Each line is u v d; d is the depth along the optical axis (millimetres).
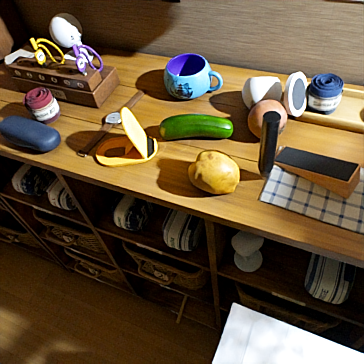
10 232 1464
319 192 579
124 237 895
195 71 805
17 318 1437
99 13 879
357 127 641
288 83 617
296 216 559
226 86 783
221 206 588
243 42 777
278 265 800
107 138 724
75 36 850
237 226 576
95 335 1358
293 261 802
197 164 569
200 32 802
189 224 807
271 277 785
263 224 557
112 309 1413
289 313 848
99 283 1489
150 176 647
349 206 556
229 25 759
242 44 781
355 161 612
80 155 699
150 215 915
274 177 609
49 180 1032
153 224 908
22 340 1380
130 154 685
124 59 900
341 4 636
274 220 559
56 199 922
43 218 1112
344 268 698
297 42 726
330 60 726
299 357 585
